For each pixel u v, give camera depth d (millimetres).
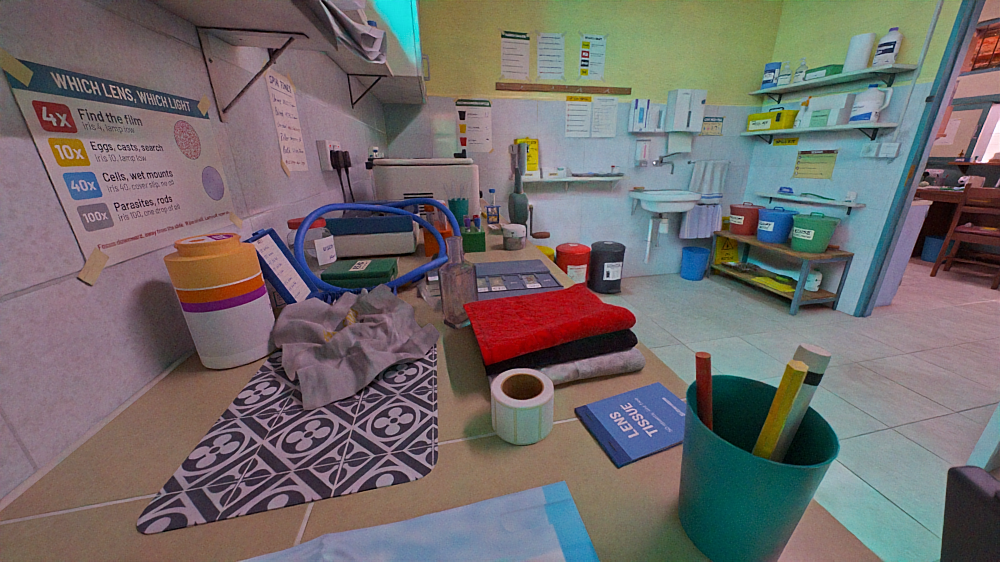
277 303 557
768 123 2768
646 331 2271
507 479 264
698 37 2721
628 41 2613
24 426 266
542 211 2871
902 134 2136
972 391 1684
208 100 513
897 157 2168
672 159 2992
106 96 353
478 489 256
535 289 624
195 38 498
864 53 2183
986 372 1830
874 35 2152
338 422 319
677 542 220
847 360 1942
